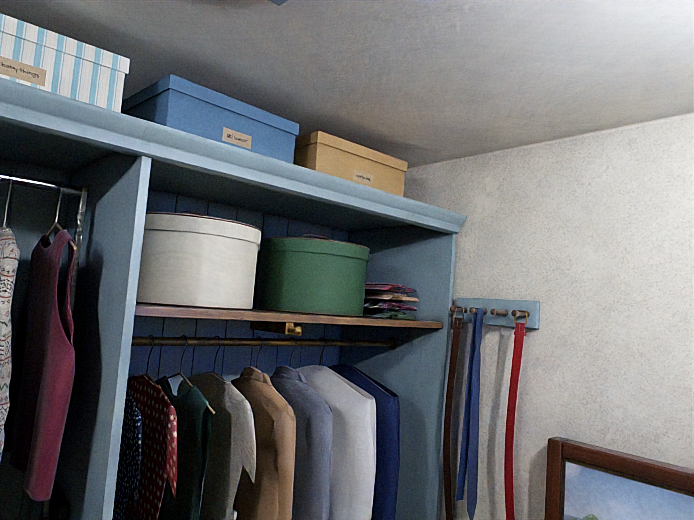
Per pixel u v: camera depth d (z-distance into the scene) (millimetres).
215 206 1859
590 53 1117
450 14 1010
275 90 1440
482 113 1493
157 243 1312
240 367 1920
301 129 1749
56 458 1056
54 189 1243
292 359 2082
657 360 1380
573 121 1502
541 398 1603
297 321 1421
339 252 1630
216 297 1339
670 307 1371
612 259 1494
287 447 1413
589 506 1406
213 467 1455
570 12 975
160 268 1304
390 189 1797
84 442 1185
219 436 1452
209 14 1075
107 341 1147
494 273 1775
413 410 1920
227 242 1363
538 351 1627
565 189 1622
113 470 1070
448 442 1755
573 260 1578
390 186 1797
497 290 1759
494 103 1417
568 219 1604
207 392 1513
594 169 1562
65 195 1528
